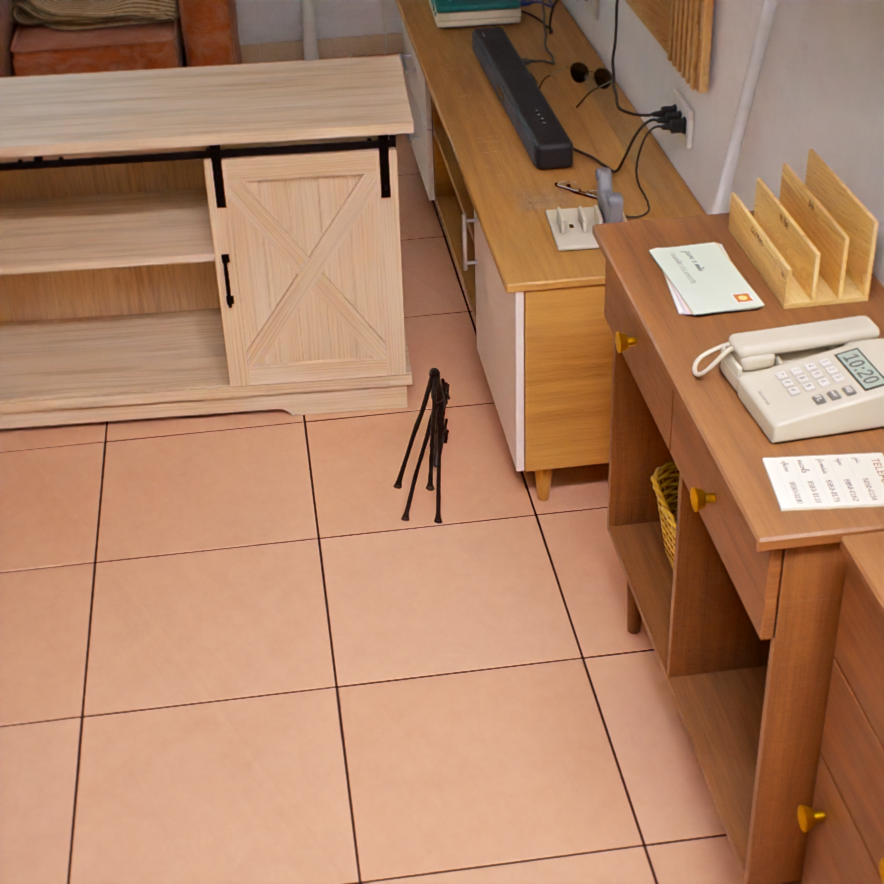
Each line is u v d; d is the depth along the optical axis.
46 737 2.546
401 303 3.230
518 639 2.718
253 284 3.186
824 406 1.806
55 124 3.036
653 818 2.357
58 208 3.370
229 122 3.020
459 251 3.772
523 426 2.926
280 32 5.279
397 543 2.967
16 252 3.188
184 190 3.434
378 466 3.193
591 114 3.424
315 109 3.067
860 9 2.136
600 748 2.485
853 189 2.227
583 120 3.395
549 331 2.818
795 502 1.709
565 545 2.945
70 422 3.326
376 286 3.215
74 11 4.334
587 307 2.802
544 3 4.018
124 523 3.052
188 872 2.295
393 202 3.103
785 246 2.176
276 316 3.219
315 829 2.358
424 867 2.289
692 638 2.268
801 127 2.414
